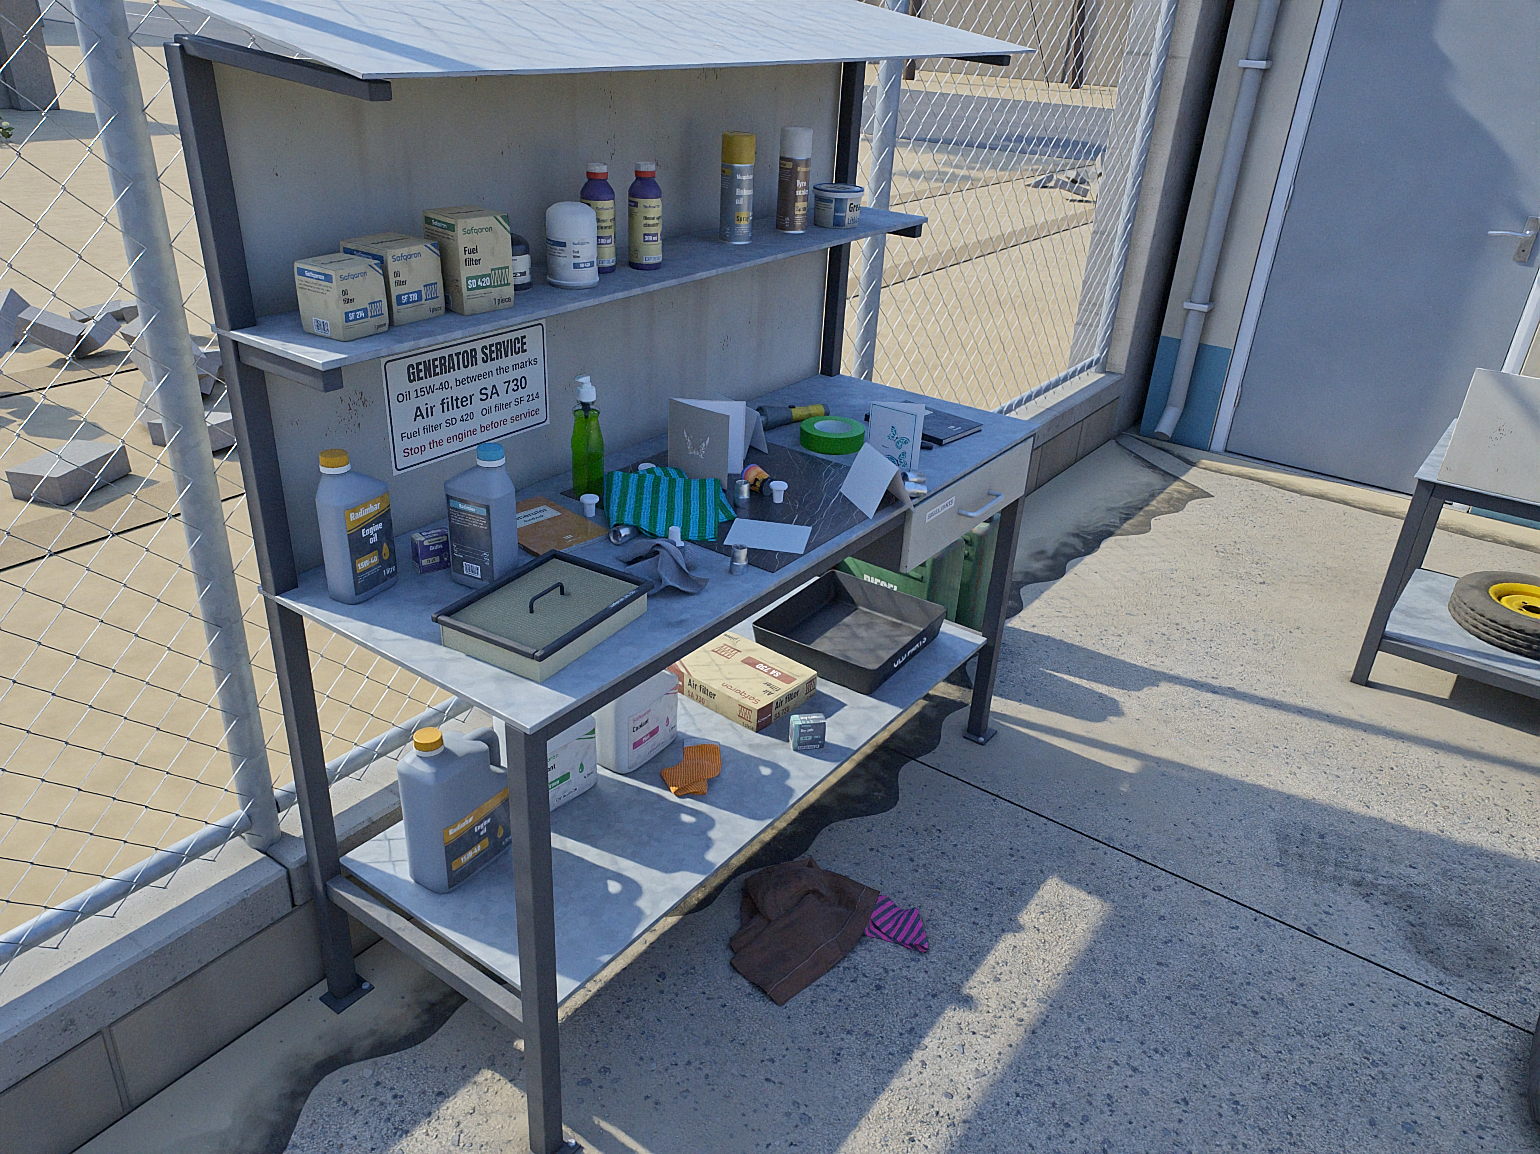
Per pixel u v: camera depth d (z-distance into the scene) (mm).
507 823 2098
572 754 2214
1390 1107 2092
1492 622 3255
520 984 1754
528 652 1575
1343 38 4297
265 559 1765
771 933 2354
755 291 2607
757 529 2070
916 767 2916
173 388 1710
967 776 2892
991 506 2451
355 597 1766
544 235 2050
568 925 1968
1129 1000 2275
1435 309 4416
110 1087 1918
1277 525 4380
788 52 1836
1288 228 4611
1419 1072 2163
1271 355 4809
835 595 3045
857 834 2675
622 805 2256
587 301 1847
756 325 2650
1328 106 4395
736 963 2296
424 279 1674
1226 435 5023
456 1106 1998
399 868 2074
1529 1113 2100
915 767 2915
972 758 2961
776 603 3020
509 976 1864
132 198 1588
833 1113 2017
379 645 1671
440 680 1596
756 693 2519
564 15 1751
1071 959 2362
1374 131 4337
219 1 1380
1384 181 4372
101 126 1551
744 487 2143
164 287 1650
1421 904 2564
